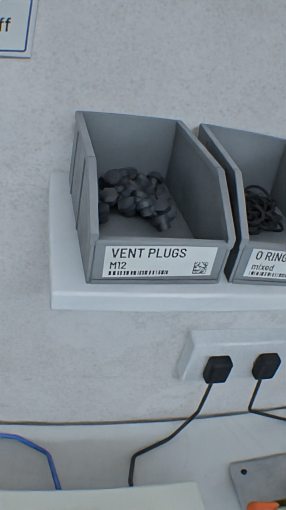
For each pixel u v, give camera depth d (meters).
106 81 0.412
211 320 0.644
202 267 0.331
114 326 0.614
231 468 0.677
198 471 0.676
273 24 0.400
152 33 0.389
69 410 0.717
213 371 0.627
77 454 0.665
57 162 0.455
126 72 0.410
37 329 0.591
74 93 0.413
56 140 0.440
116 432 0.716
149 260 0.316
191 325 0.642
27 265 0.526
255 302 0.346
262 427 0.771
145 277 0.325
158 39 0.394
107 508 0.437
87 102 0.422
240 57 0.418
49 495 0.436
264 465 0.688
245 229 0.327
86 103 0.422
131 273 0.319
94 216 0.296
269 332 0.669
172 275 0.329
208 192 0.359
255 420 0.783
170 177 0.450
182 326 0.640
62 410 0.714
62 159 0.454
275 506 0.557
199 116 0.453
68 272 0.323
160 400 0.745
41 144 0.439
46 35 0.371
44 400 0.690
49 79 0.399
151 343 0.650
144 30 0.386
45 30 0.368
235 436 0.747
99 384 0.687
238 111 0.456
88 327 0.606
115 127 0.417
